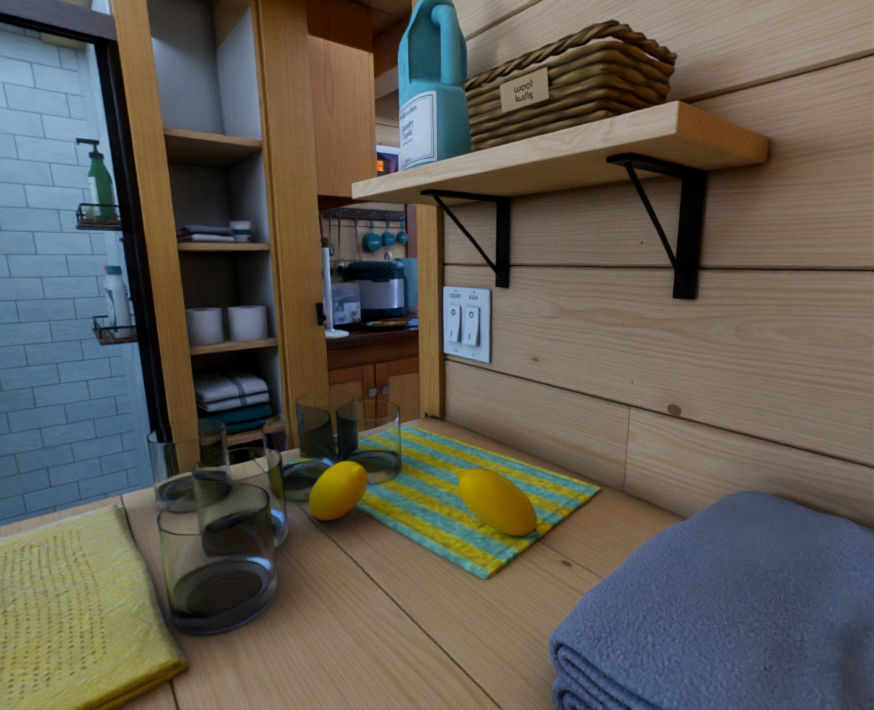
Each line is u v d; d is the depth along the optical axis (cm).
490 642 36.9
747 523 38.9
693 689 24.5
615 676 26.4
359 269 210.5
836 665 25.4
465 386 82.5
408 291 241.6
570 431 66.0
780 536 37.2
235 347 142.4
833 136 40.0
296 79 136.3
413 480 63.1
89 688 32.0
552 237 64.0
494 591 42.5
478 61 70.0
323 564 46.5
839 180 40.1
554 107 44.2
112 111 117.8
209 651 36.3
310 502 52.6
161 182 121.0
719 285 48.5
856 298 40.2
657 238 52.9
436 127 59.9
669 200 51.3
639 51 41.3
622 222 55.9
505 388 74.9
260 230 151.7
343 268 216.7
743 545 35.5
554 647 29.9
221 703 32.0
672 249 51.7
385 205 246.5
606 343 59.7
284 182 138.6
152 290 124.1
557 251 63.7
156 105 117.9
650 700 24.8
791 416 45.1
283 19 131.8
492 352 76.2
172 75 157.0
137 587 41.7
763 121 43.7
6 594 41.5
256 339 147.8
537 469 66.1
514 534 48.9
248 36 137.9
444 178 53.2
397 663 35.0
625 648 27.5
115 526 51.2
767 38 42.6
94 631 37.1
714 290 48.9
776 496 44.6
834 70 39.5
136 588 41.5
